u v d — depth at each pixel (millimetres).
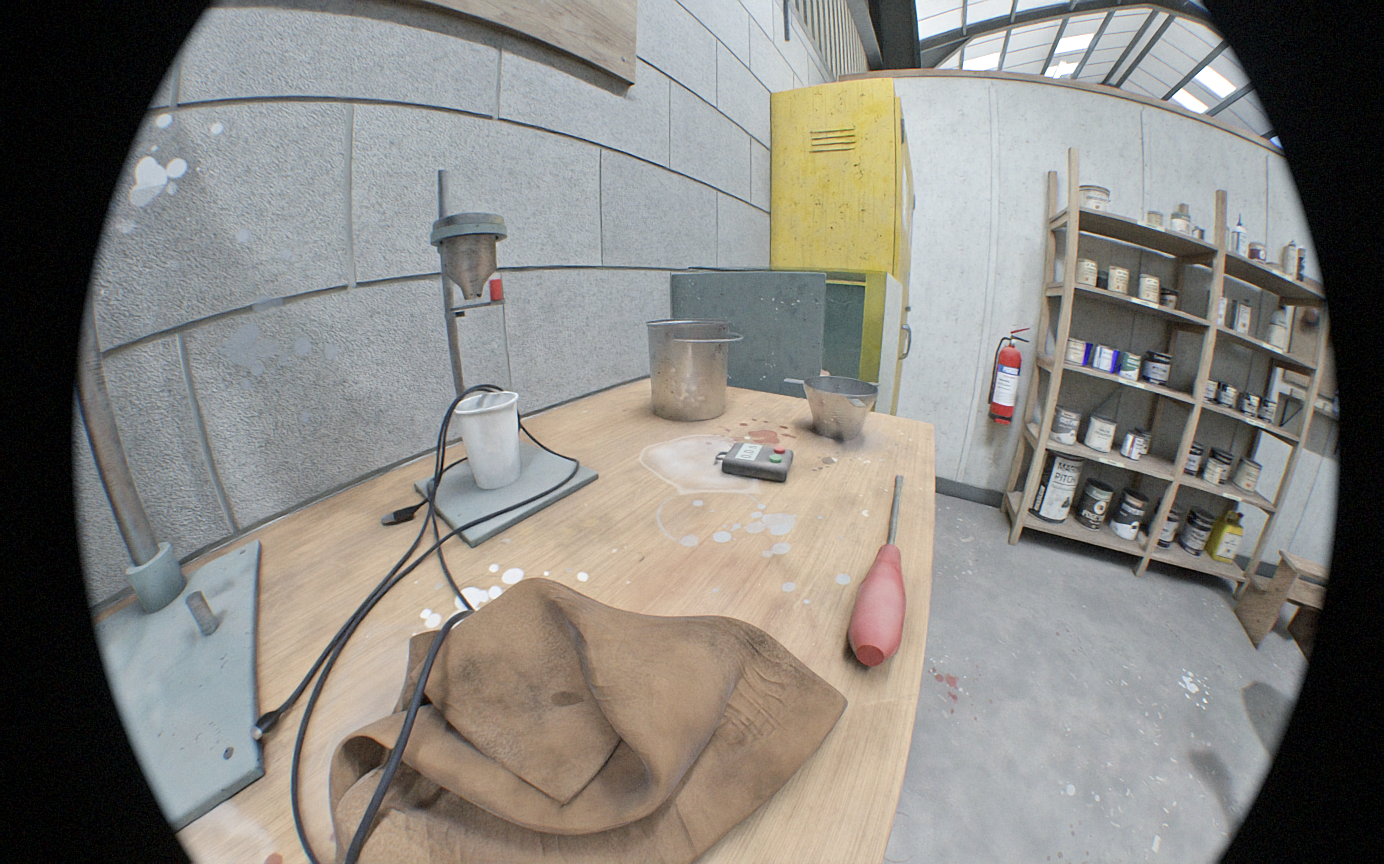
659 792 109
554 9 412
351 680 151
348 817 65
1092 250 1325
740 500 368
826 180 1121
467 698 125
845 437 510
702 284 826
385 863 61
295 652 152
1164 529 1173
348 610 198
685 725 131
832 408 485
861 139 1010
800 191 1182
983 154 1524
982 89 1381
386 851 64
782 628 222
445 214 326
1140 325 1251
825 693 156
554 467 415
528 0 371
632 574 270
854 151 1037
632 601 244
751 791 124
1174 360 1150
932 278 1929
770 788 123
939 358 2040
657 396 592
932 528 312
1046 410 1424
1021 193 1476
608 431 546
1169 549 1161
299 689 128
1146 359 1170
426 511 332
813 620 227
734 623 184
